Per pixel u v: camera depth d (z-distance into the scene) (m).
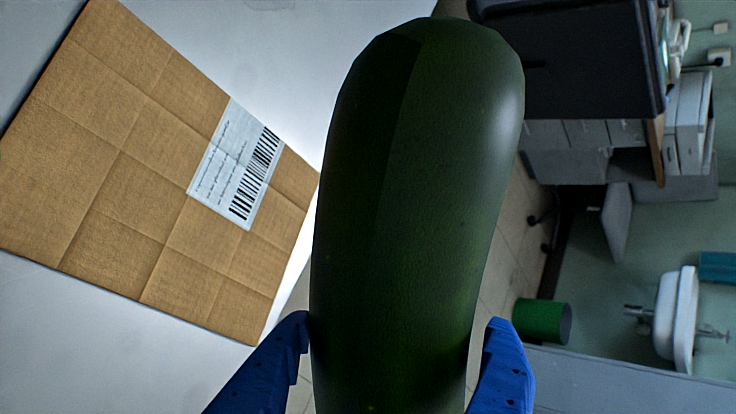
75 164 0.244
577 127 2.320
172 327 0.290
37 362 0.237
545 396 2.457
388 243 0.117
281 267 0.349
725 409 2.100
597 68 1.432
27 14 0.230
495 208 0.126
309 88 0.370
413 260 0.118
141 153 0.269
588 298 3.134
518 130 0.122
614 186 2.918
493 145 0.115
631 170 2.845
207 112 0.299
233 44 0.317
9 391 0.229
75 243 0.245
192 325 0.301
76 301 0.250
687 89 2.505
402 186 0.113
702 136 2.534
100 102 0.252
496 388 0.121
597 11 1.293
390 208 0.115
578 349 2.986
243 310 0.325
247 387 0.122
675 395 2.209
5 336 0.227
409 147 0.111
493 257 2.764
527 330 2.940
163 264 0.281
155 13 0.277
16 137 0.224
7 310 0.227
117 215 0.260
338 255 0.124
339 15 0.392
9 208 0.223
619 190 2.970
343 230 0.122
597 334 2.984
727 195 3.099
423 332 0.125
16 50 0.227
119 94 0.259
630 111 1.502
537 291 3.310
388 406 0.127
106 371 0.262
